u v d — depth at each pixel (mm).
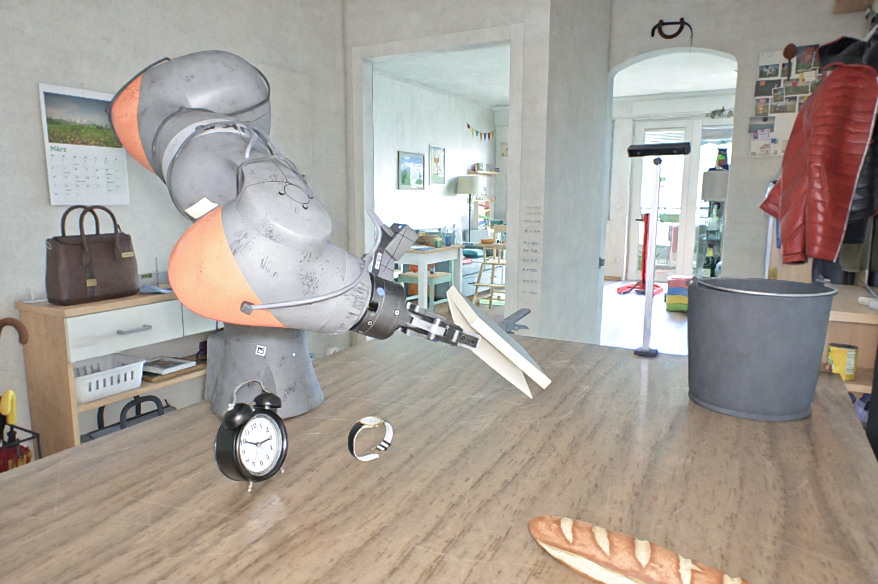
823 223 2190
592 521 865
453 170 8372
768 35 3452
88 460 1060
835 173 2194
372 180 3618
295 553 786
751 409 1257
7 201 2025
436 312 6399
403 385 1481
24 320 2054
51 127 2119
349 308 671
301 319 656
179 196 728
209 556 779
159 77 852
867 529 849
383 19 3335
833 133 2190
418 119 7461
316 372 1588
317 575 740
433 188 7925
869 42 2301
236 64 888
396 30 3305
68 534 830
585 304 3887
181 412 1294
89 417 2308
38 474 1007
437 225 8099
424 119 7586
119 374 2212
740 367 1250
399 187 7172
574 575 742
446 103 8046
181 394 2666
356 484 973
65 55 2150
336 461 1057
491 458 1071
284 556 779
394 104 6976
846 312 1797
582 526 762
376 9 3348
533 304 3136
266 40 2963
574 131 3382
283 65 3076
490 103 8973
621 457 1077
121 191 2361
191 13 2583
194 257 599
